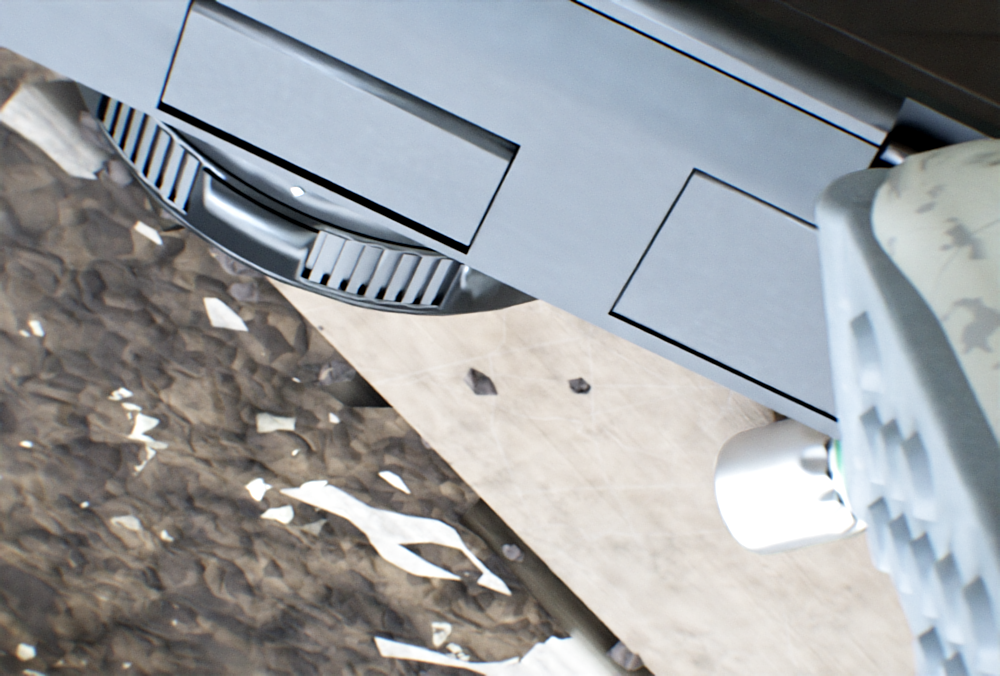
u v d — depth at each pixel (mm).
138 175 169
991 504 73
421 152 149
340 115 149
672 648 291
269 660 318
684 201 145
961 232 85
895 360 84
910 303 84
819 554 270
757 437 247
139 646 323
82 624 322
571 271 153
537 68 141
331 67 146
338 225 163
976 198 87
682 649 291
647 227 148
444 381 268
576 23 139
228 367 277
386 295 168
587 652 300
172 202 168
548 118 144
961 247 85
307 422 281
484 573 292
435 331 263
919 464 80
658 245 149
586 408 264
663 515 274
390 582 298
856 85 138
